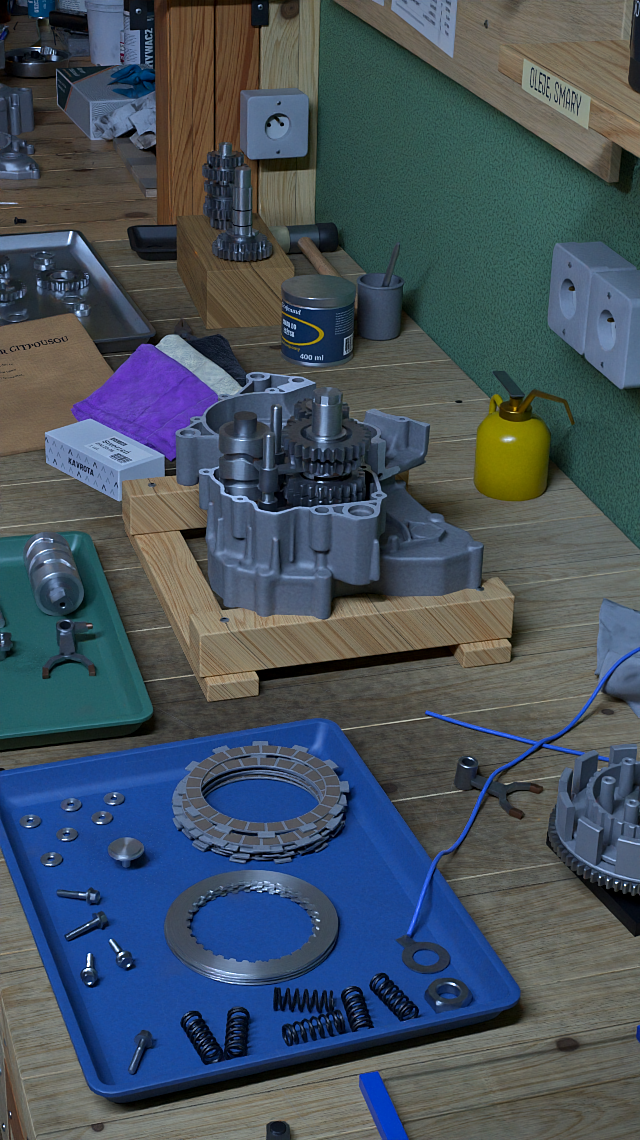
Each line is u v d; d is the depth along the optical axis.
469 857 1.440
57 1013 1.274
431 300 2.407
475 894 1.400
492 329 2.223
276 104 2.694
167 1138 1.176
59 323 2.315
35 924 1.317
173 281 2.576
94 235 2.808
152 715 1.606
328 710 1.620
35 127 3.332
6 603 1.763
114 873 1.407
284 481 1.662
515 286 2.143
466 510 1.971
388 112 2.483
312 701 1.632
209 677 1.628
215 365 2.175
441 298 2.372
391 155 2.491
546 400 2.095
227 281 2.396
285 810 1.483
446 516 1.957
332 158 2.732
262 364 2.317
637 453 1.894
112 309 2.463
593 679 1.676
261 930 1.352
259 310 2.422
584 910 1.386
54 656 1.660
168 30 2.677
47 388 2.217
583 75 1.507
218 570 1.658
